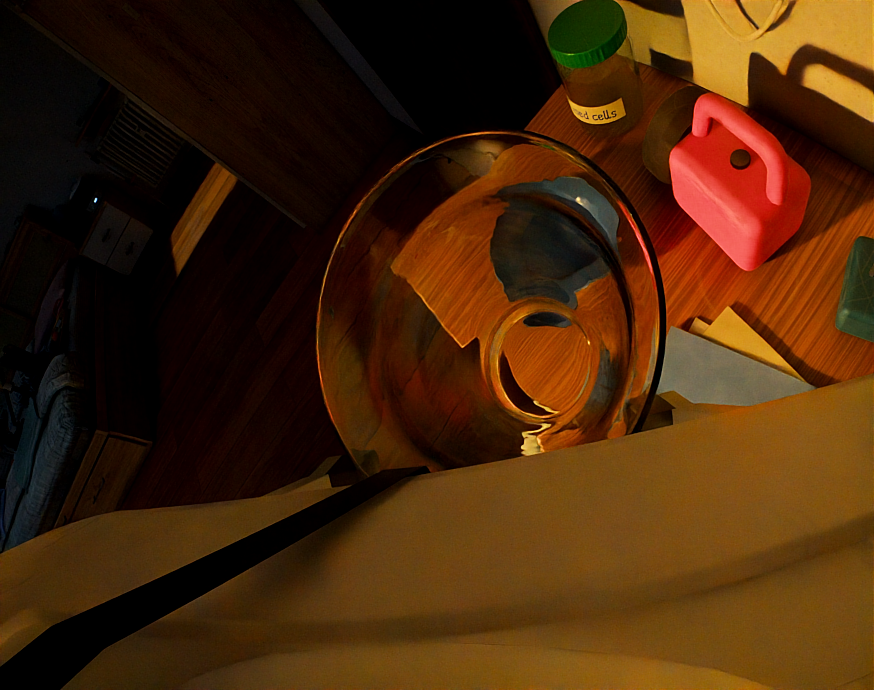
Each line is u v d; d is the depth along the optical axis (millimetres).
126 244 3164
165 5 1158
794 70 290
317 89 1649
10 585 55
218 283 2483
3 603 51
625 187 415
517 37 580
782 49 285
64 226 3054
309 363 1817
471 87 933
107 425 2178
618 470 60
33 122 2507
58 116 2608
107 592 53
